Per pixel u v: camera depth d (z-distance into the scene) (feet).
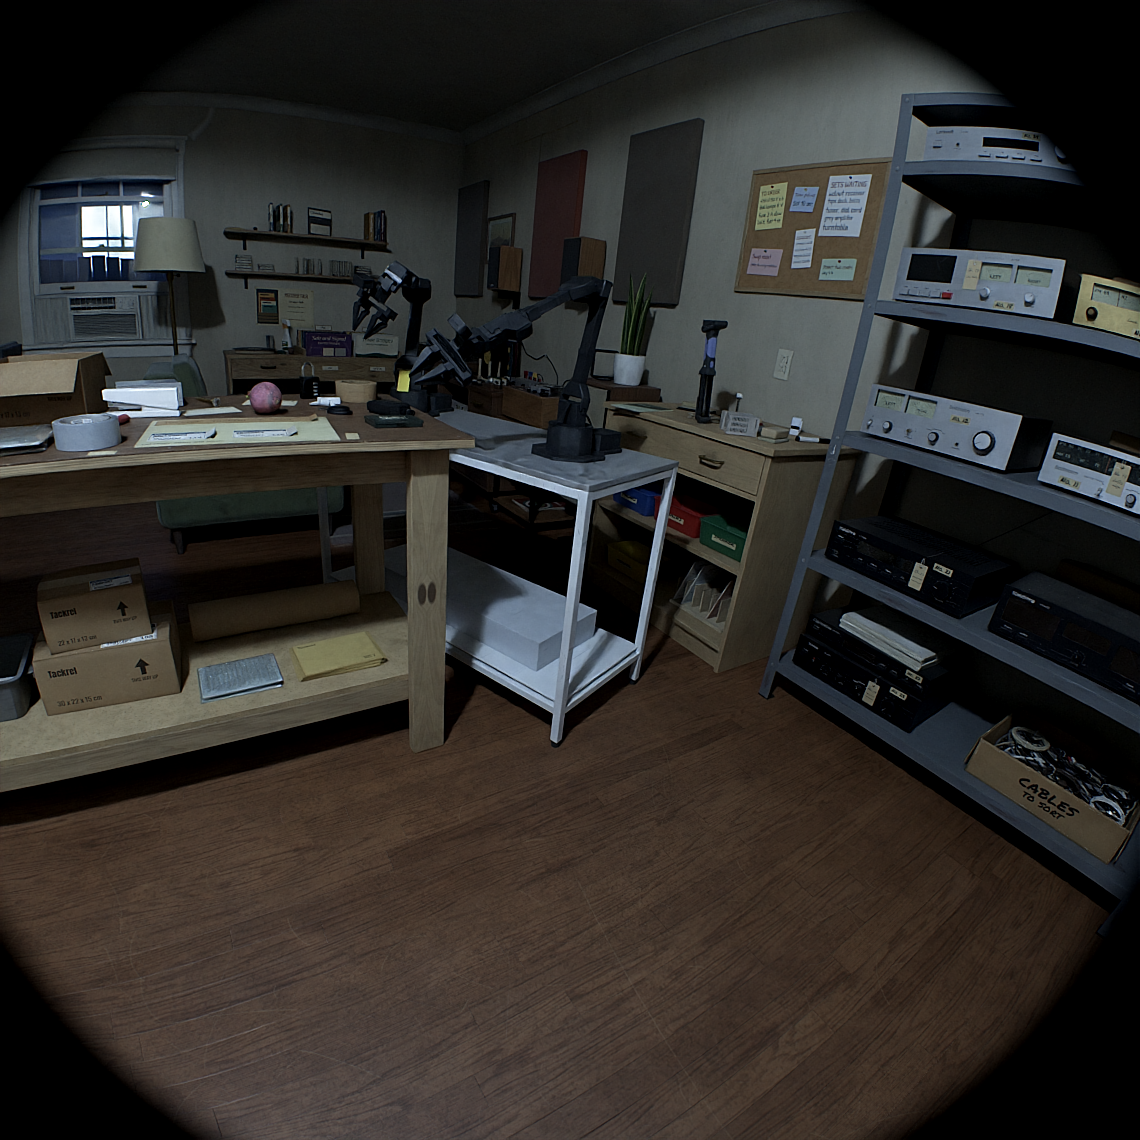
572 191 10.133
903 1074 2.867
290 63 9.078
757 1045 3.074
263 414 4.195
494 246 11.898
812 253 6.617
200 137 10.745
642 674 6.644
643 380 9.584
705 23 6.882
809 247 6.623
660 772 5.194
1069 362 4.623
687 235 8.200
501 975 3.382
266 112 11.187
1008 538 5.363
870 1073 2.894
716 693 6.434
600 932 3.716
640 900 3.969
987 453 4.271
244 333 12.910
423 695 4.893
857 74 5.624
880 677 5.394
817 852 4.468
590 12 7.025
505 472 4.782
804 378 7.075
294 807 4.399
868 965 3.564
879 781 5.293
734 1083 2.871
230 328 12.706
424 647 4.699
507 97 10.727
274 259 12.593
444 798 4.670
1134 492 3.455
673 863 4.288
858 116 5.771
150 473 3.274
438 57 8.929
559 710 5.169
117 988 2.893
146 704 4.113
